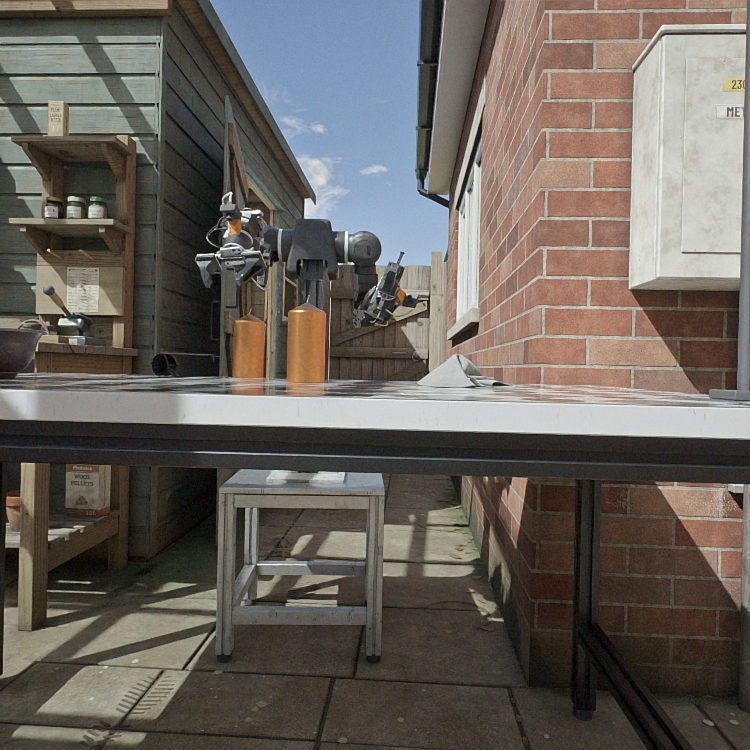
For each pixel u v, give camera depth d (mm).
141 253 2260
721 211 1248
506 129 2002
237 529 2756
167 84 2347
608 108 1428
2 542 1392
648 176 1319
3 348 852
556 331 1436
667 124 1257
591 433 560
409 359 5316
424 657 1580
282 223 4428
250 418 572
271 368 4280
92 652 1562
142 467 2270
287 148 4022
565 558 1436
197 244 2697
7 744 1183
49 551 1759
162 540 2385
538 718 1313
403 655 1589
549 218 1437
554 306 1436
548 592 1439
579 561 1311
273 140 3908
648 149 1323
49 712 1293
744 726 1302
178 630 1703
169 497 2445
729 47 1250
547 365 1438
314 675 1476
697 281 1282
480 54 2889
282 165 4380
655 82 1293
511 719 1310
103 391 579
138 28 2259
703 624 1419
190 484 2678
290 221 4711
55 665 1492
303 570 1893
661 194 1258
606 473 569
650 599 1425
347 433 579
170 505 2457
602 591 1432
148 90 2258
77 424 589
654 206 1283
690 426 556
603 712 1343
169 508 2447
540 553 1440
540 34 1481
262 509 3158
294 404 571
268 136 3838
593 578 1307
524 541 1533
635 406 558
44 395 580
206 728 1249
